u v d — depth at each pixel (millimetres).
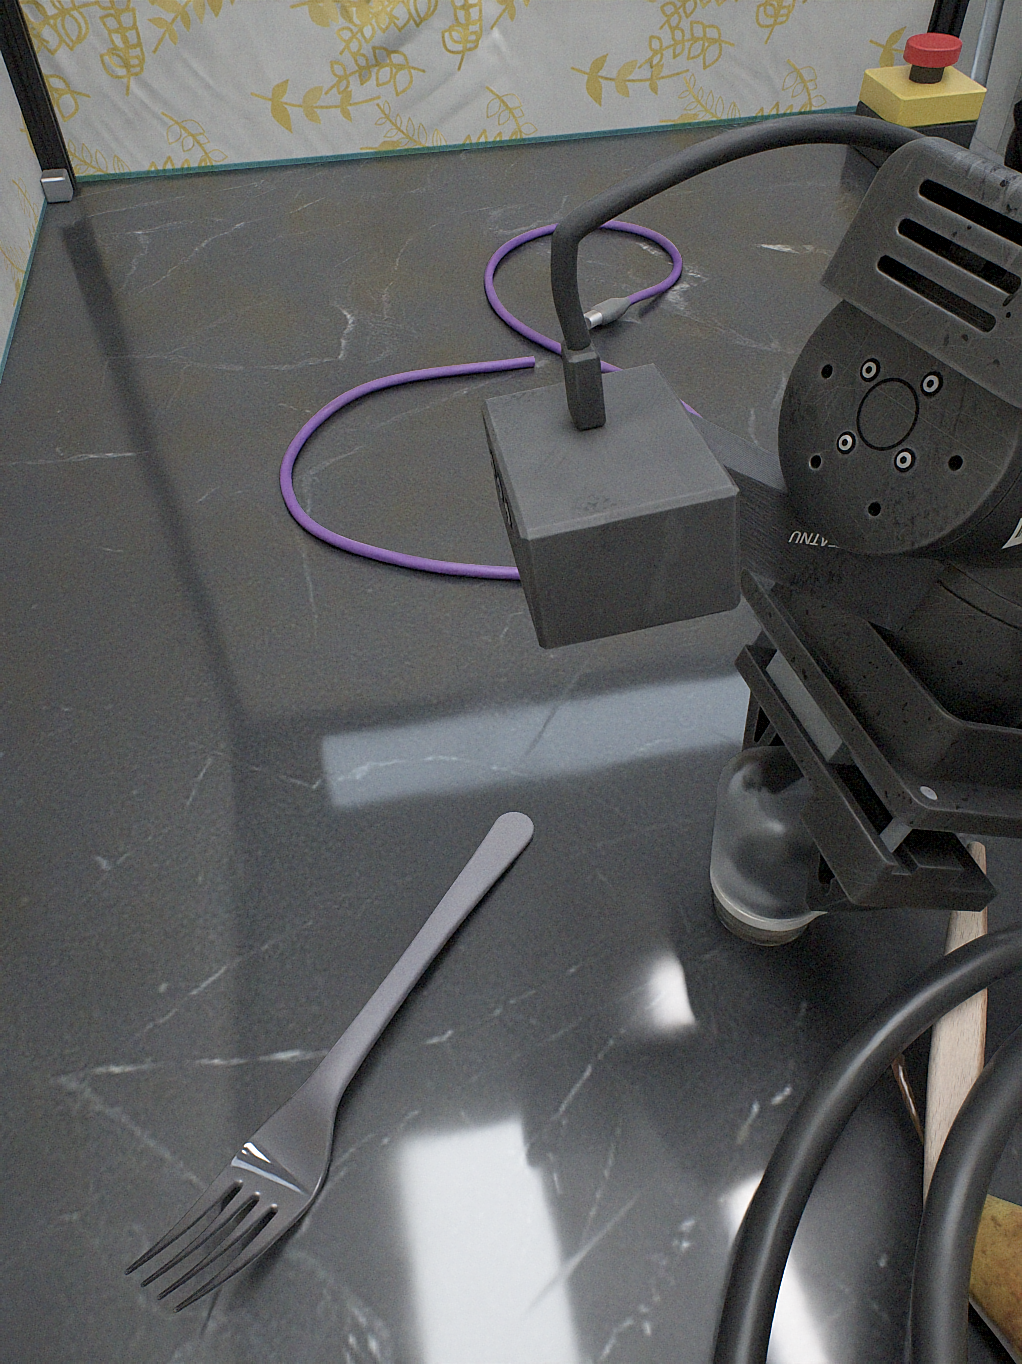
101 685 444
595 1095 321
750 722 349
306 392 604
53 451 566
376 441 569
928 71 781
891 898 263
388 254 727
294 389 607
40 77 761
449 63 812
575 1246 292
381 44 794
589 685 440
